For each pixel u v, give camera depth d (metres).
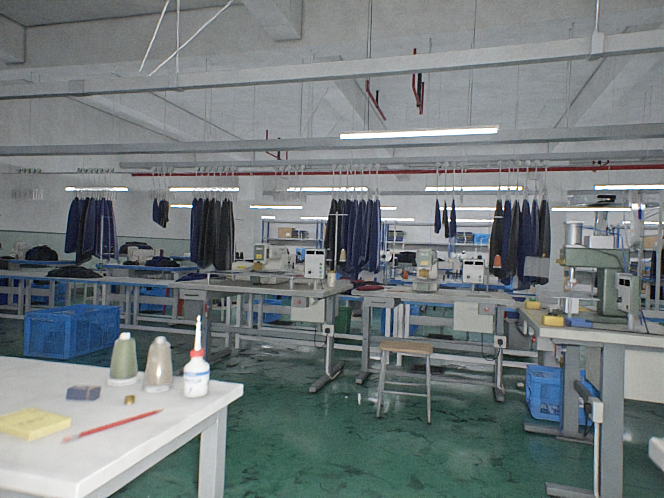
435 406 3.198
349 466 2.276
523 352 4.482
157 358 0.987
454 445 2.572
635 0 4.106
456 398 3.392
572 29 4.336
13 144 7.840
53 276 5.514
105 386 1.010
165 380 0.991
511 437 2.721
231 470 2.199
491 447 2.569
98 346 4.491
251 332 3.991
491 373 4.142
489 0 4.440
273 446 2.470
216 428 0.997
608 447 2.012
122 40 5.622
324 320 3.777
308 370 4.001
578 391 2.634
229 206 6.280
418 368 3.625
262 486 2.063
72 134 8.948
